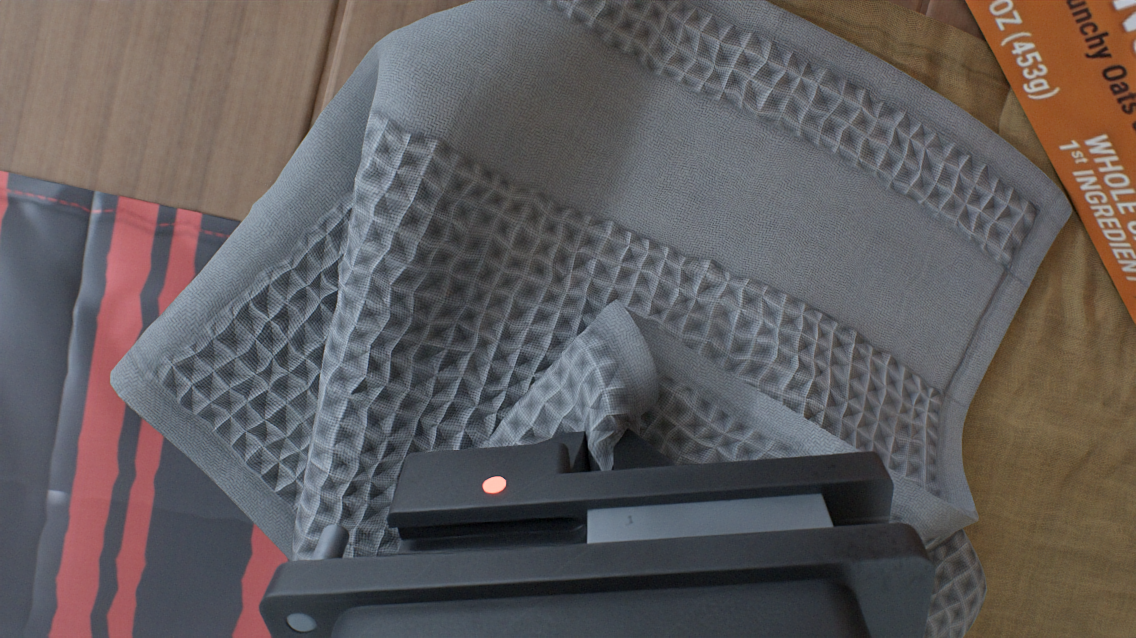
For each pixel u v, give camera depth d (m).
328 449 0.188
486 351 0.198
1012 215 0.223
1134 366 0.236
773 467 0.131
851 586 0.114
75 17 0.190
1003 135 0.223
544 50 0.187
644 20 0.198
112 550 0.204
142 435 0.202
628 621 0.111
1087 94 0.197
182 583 0.207
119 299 0.197
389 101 0.177
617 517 0.128
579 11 0.189
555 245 0.205
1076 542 0.240
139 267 0.197
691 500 0.129
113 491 0.202
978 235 0.222
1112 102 0.191
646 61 0.203
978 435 0.232
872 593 0.115
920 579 0.113
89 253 0.195
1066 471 0.237
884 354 0.220
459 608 0.117
